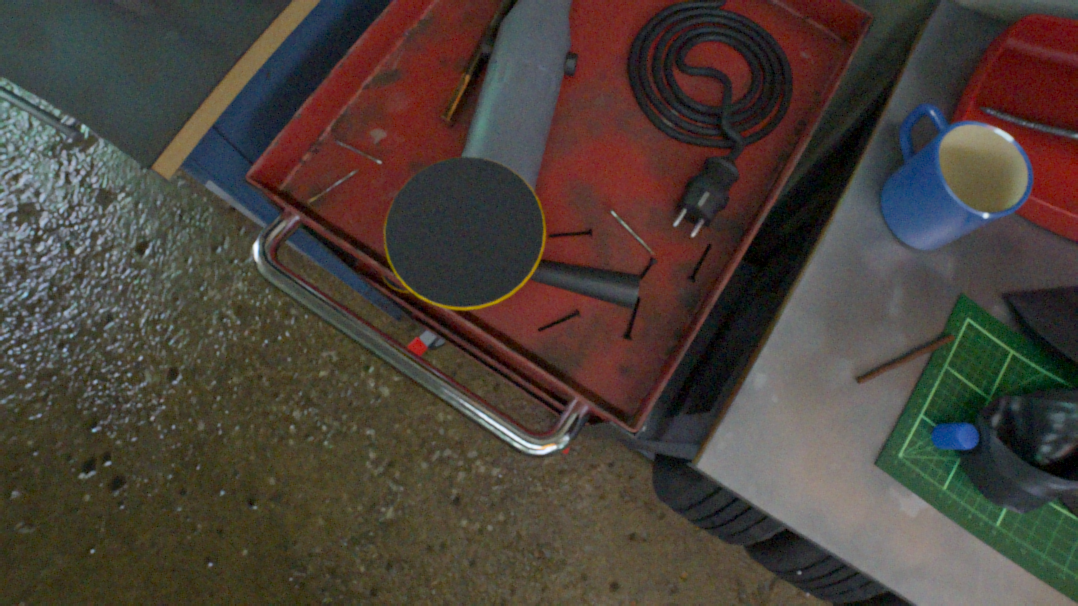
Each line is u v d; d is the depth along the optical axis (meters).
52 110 1.488
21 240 1.401
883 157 0.516
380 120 0.591
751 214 0.568
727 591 1.218
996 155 0.436
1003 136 0.421
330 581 1.221
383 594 1.216
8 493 1.261
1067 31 0.521
